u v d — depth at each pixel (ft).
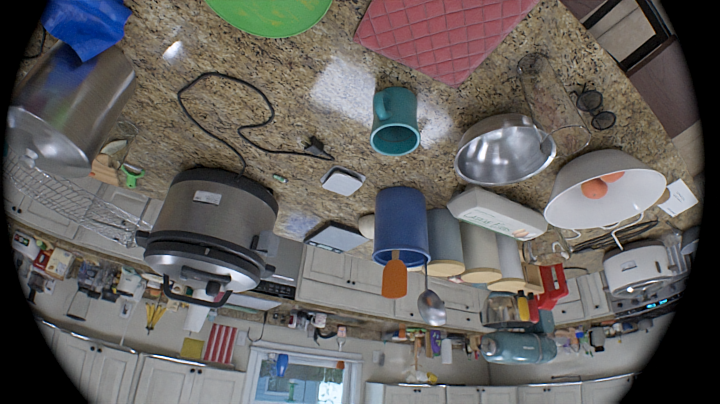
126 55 1.622
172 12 1.400
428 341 9.568
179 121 2.078
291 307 7.797
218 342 7.155
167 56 1.623
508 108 1.758
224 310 8.311
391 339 10.116
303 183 2.636
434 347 9.106
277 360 8.451
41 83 1.204
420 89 1.702
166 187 2.905
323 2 1.294
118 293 6.216
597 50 1.375
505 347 3.518
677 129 2.891
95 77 1.429
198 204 2.258
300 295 7.573
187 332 7.625
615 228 2.923
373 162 2.304
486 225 2.531
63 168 1.402
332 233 3.297
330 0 1.274
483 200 2.290
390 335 10.171
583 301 8.250
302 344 9.006
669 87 2.553
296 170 2.476
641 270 2.887
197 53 1.600
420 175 2.399
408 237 2.275
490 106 1.759
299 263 7.937
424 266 2.422
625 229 2.931
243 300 7.524
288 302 7.372
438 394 9.270
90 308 6.675
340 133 2.060
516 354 3.493
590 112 1.621
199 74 1.722
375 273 8.989
